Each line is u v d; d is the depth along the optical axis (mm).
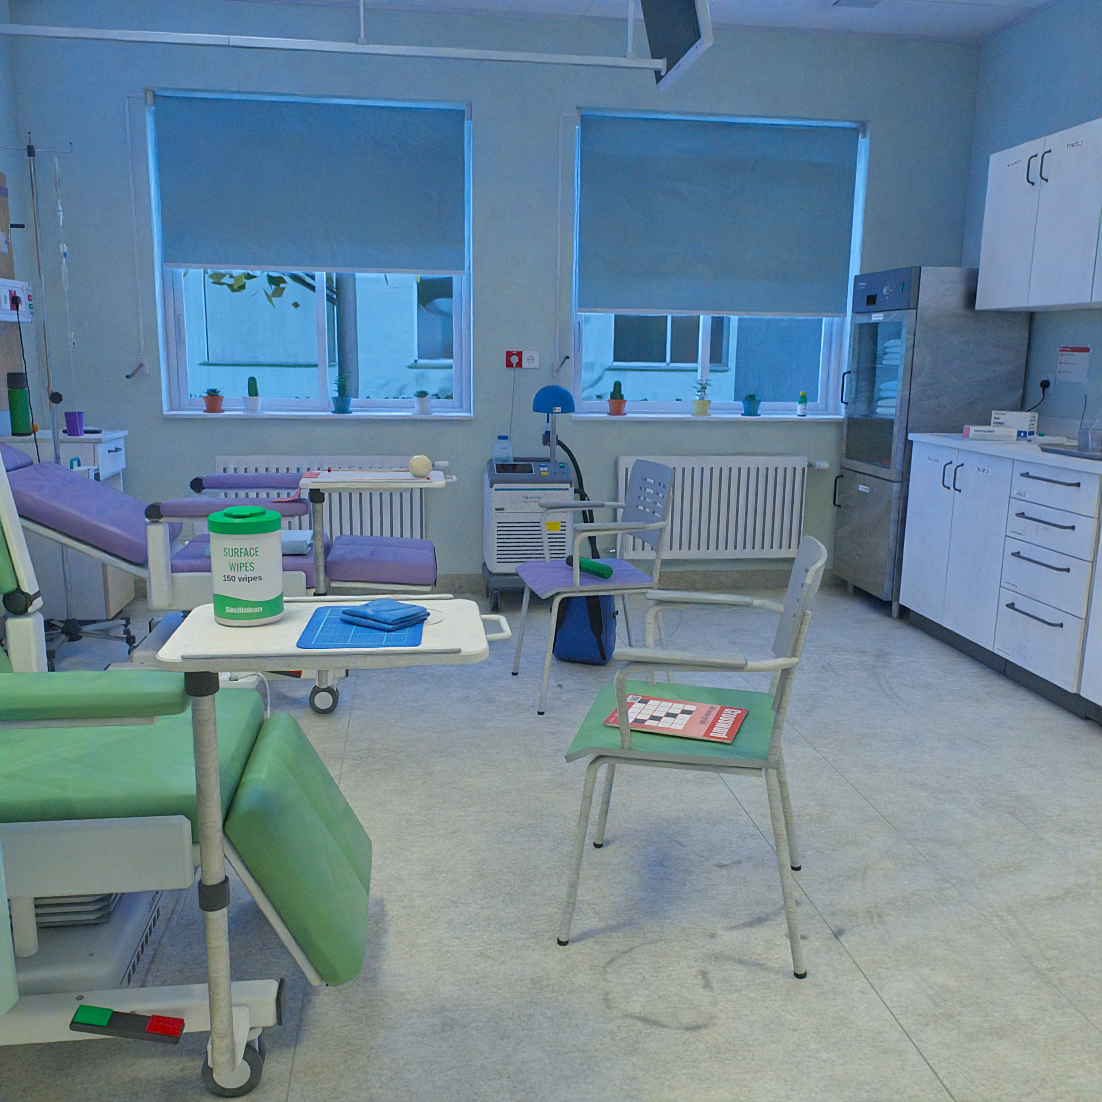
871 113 5089
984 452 4029
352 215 4913
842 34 4975
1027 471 3783
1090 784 3034
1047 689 3778
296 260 4921
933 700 3753
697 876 2467
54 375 4830
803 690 3843
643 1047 1858
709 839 2656
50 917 1783
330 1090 1739
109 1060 1804
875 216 5197
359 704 3621
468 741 3295
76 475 3728
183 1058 1811
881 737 3382
